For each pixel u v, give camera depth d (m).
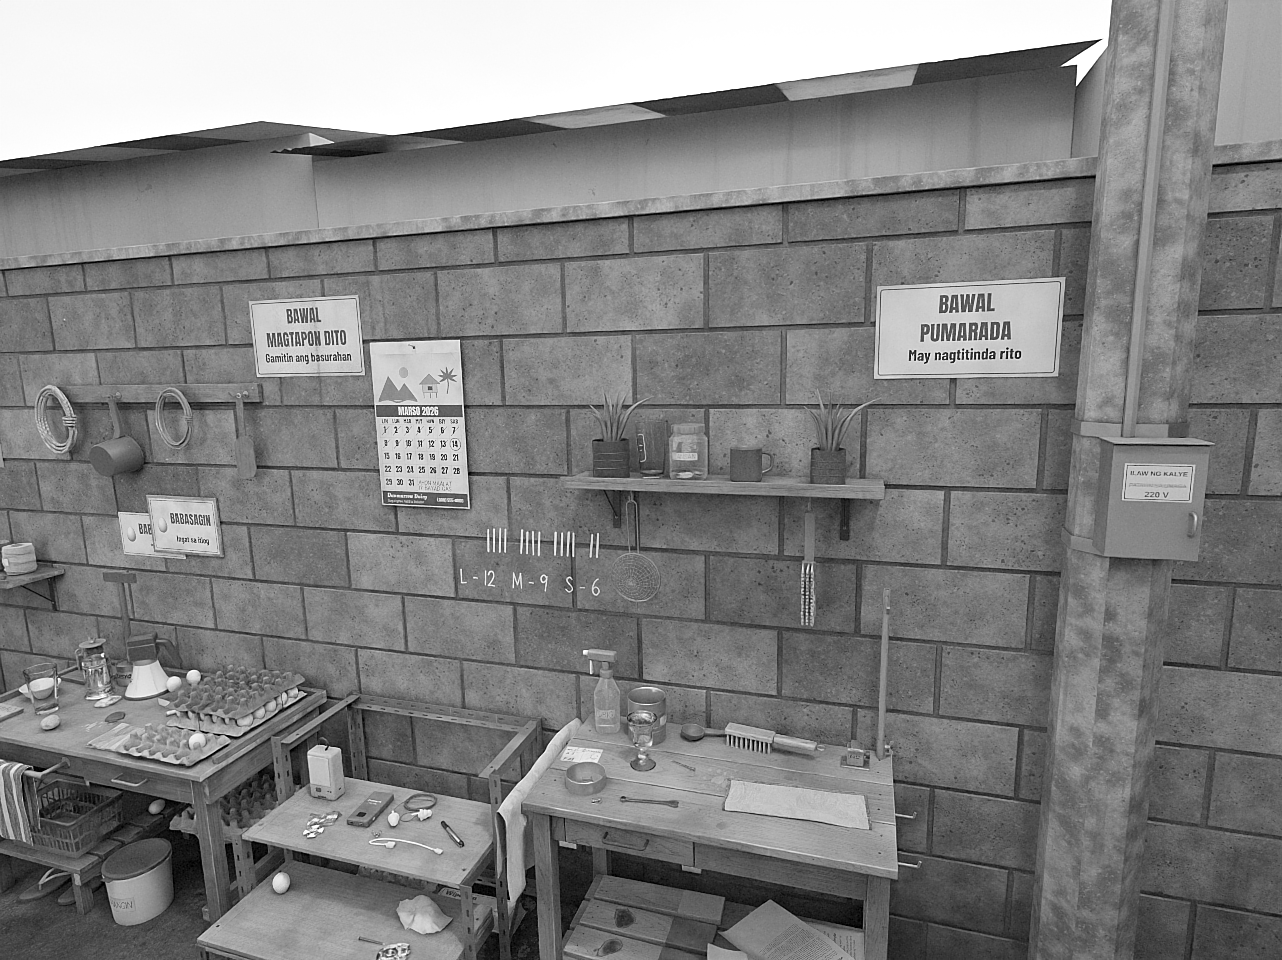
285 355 2.303
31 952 2.186
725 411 1.904
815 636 1.931
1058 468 1.687
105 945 2.207
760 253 1.810
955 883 1.928
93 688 2.472
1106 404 1.439
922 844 1.938
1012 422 1.700
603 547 2.083
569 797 1.728
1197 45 1.287
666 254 1.887
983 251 1.659
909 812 1.934
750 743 1.911
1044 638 1.758
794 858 1.523
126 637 2.583
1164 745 1.721
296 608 2.468
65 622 2.843
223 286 2.335
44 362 2.640
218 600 2.573
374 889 2.045
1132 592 1.459
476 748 2.336
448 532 2.230
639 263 1.907
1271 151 1.463
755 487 1.729
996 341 1.680
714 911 1.974
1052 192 1.599
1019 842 1.858
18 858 2.611
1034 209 1.615
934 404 1.749
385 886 2.055
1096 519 1.428
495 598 2.218
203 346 2.408
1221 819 1.706
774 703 1.998
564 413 2.044
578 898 2.312
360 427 2.265
